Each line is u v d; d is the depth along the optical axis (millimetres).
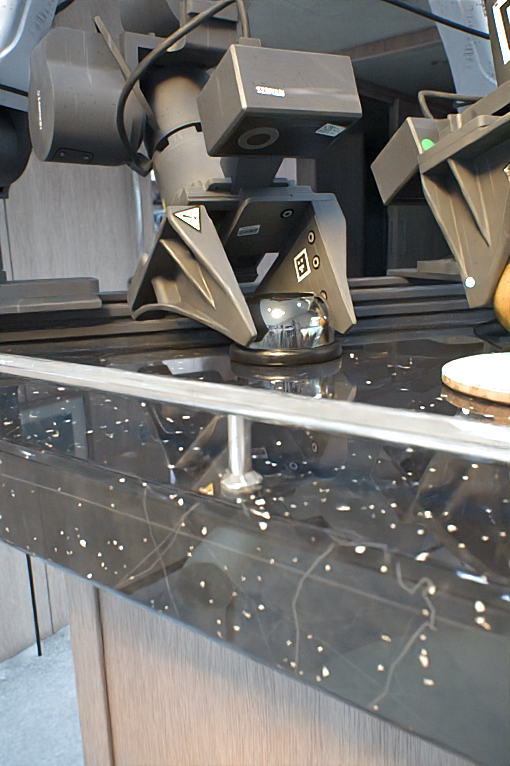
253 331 319
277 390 275
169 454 196
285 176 3378
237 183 356
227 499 160
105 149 390
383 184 420
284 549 145
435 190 355
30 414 250
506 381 252
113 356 375
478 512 147
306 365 327
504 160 322
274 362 326
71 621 614
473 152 330
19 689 1628
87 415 245
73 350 402
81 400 270
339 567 136
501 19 328
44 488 203
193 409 172
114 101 378
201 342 416
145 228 1951
